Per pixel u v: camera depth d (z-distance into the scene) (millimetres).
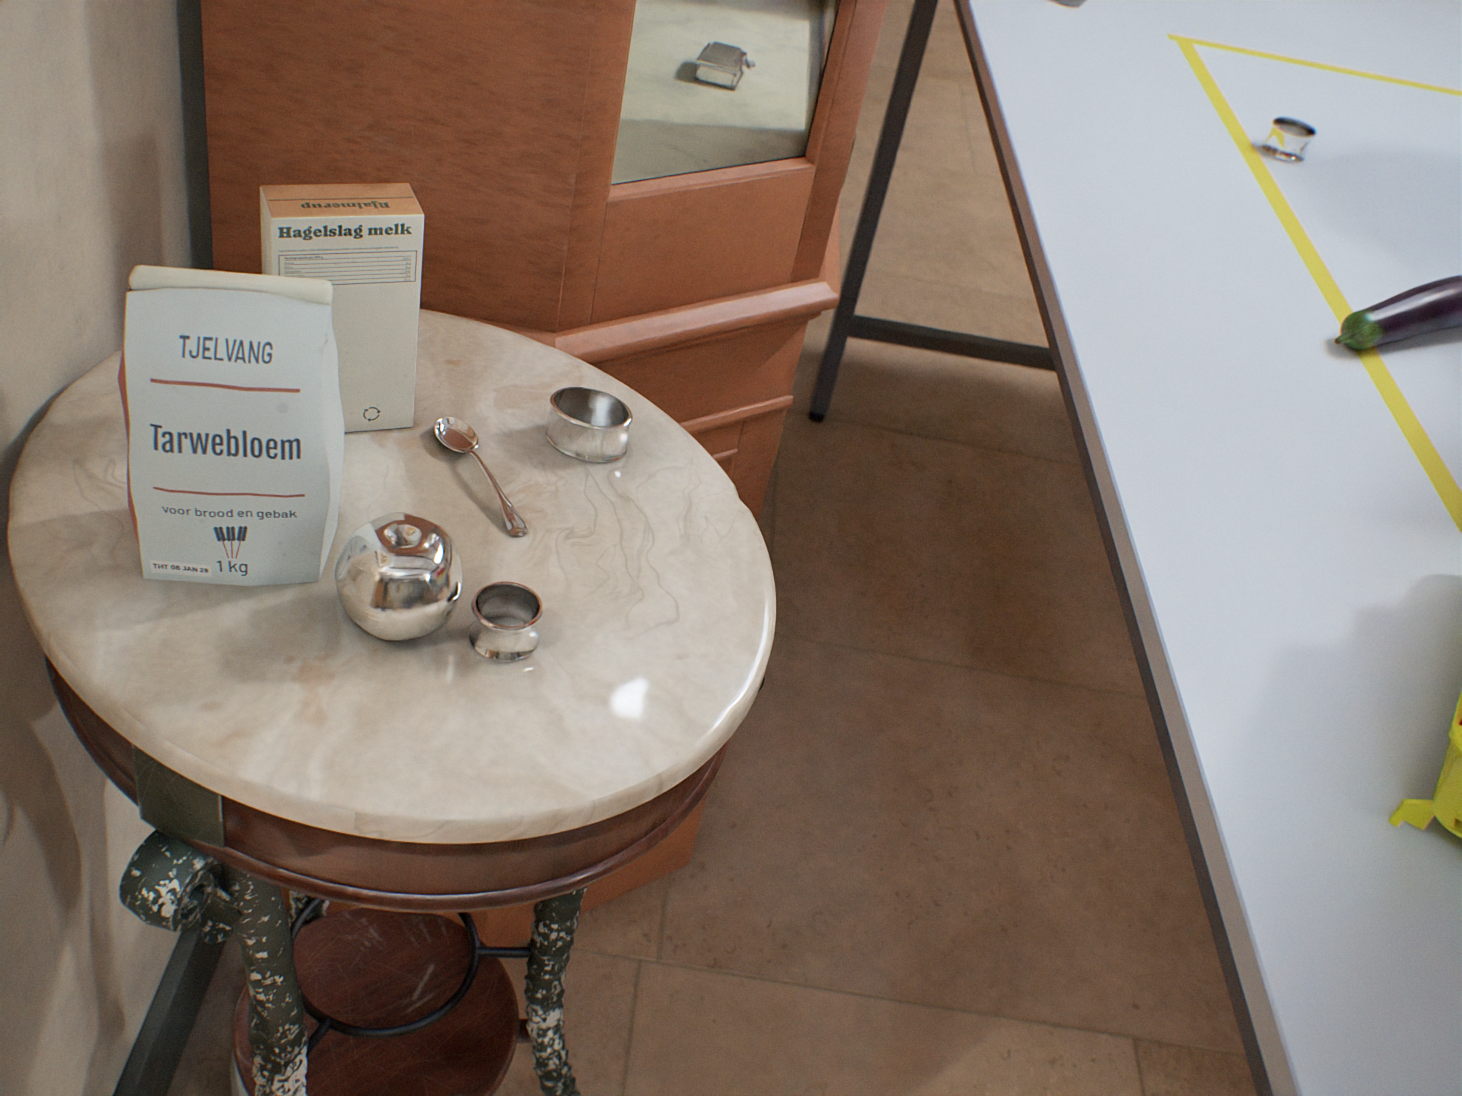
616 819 796
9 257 845
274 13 1015
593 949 1710
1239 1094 1715
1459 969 717
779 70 1415
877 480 2542
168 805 774
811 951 1762
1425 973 711
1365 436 1106
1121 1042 1742
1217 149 1512
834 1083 1632
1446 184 1554
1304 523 999
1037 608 2348
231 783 719
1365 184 1511
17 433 898
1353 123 1650
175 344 730
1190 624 890
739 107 1328
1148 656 890
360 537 775
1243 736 820
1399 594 954
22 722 986
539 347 1056
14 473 857
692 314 1231
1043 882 1910
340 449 796
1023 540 2484
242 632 788
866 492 2509
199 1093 1494
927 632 2254
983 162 3695
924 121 3833
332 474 783
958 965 1785
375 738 748
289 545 805
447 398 987
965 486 2576
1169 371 1129
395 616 770
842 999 1718
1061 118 1500
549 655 817
